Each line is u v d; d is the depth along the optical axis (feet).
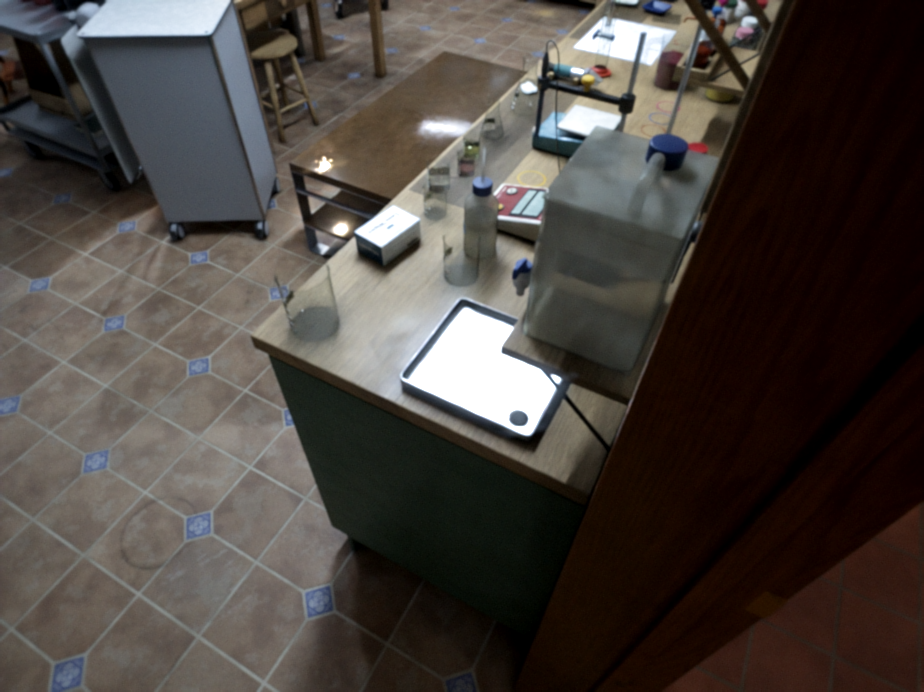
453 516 3.721
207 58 6.683
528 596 4.034
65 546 5.516
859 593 5.314
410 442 3.293
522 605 4.219
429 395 3.063
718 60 4.654
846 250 1.068
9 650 4.922
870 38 0.847
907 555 5.552
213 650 4.940
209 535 5.607
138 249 8.394
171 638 4.998
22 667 4.838
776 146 1.007
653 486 1.863
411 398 3.095
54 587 5.266
